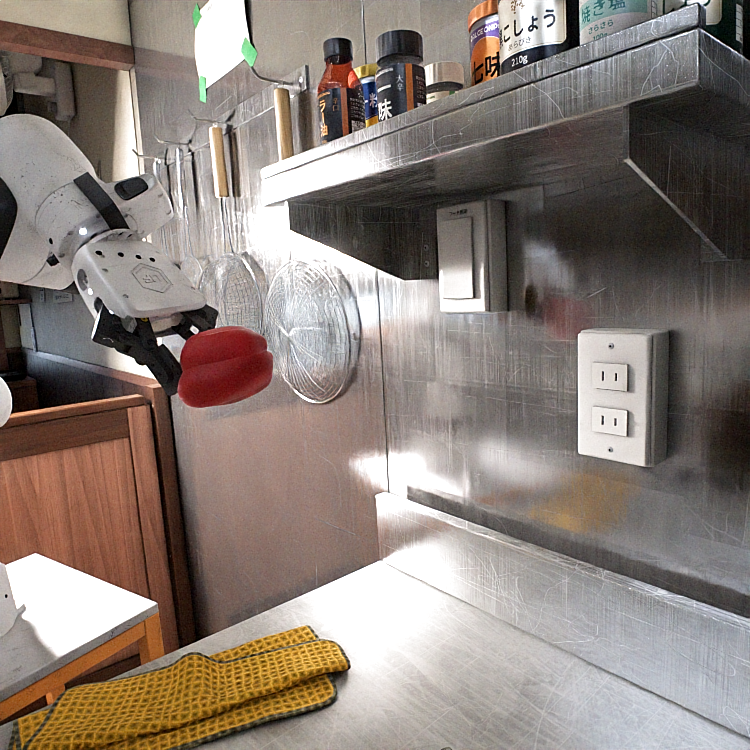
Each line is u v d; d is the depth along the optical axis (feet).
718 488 1.662
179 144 3.966
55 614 2.881
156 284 1.879
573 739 1.606
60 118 6.065
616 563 1.947
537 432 2.124
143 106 4.588
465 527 2.300
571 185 1.886
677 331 1.692
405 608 2.333
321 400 3.190
